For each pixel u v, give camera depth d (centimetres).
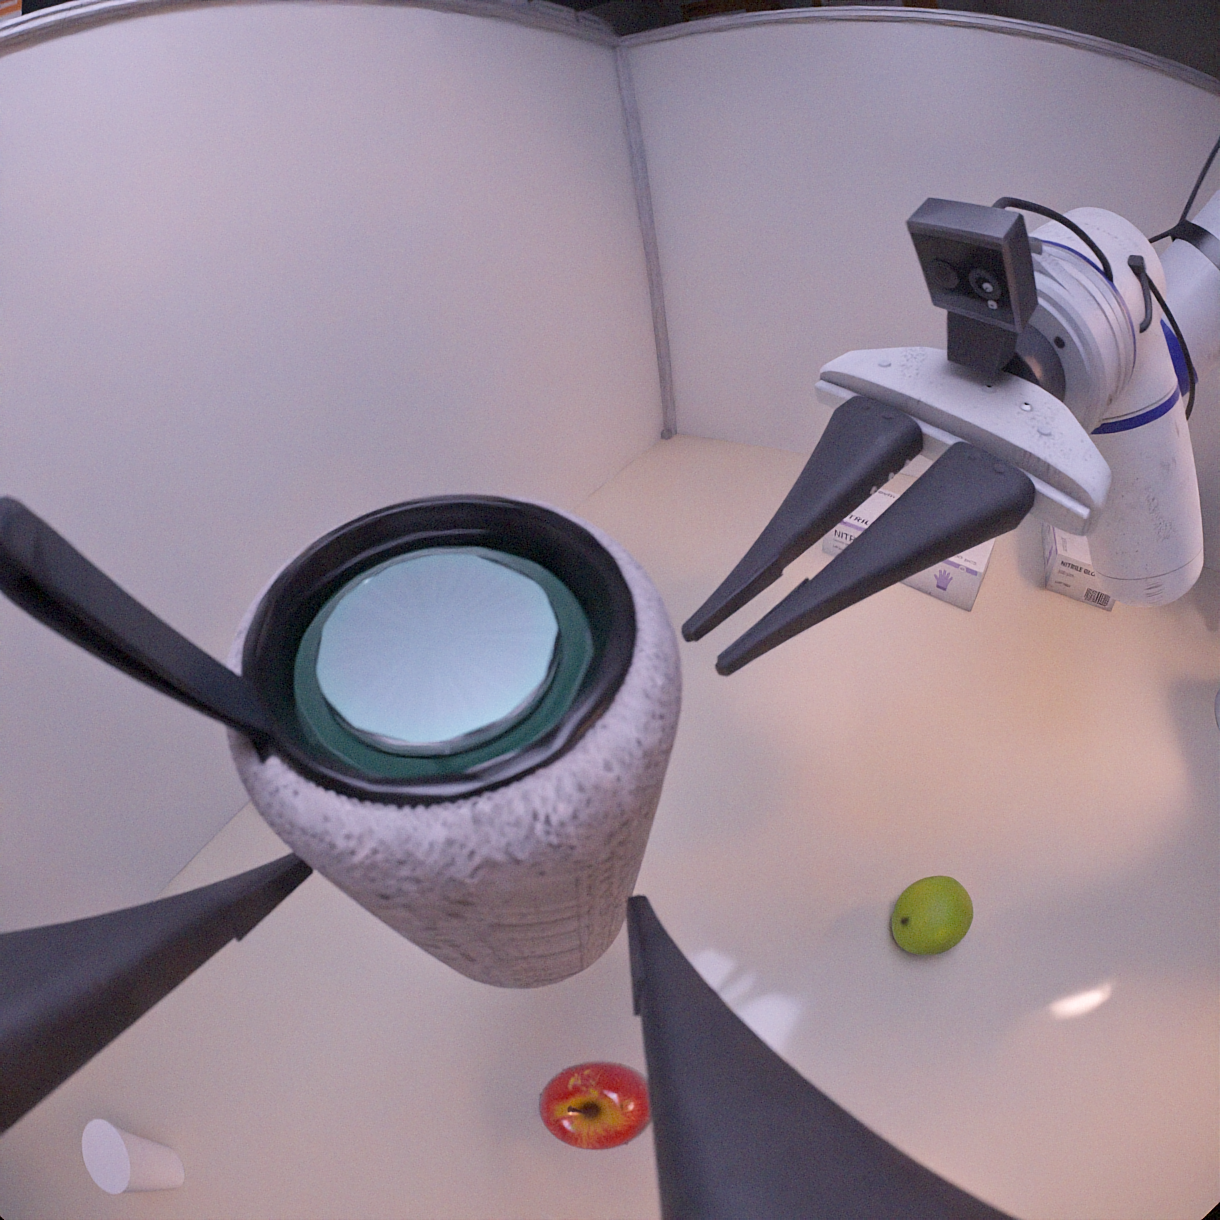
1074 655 52.4
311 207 41.4
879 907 37.0
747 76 60.9
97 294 26.8
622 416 101.5
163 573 40.8
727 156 73.6
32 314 22.0
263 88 29.6
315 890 44.2
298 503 52.8
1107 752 40.7
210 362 39.3
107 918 5.5
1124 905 27.5
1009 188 50.5
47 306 23.0
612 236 83.7
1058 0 49.9
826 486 18.1
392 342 56.8
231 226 35.3
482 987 36.5
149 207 27.3
